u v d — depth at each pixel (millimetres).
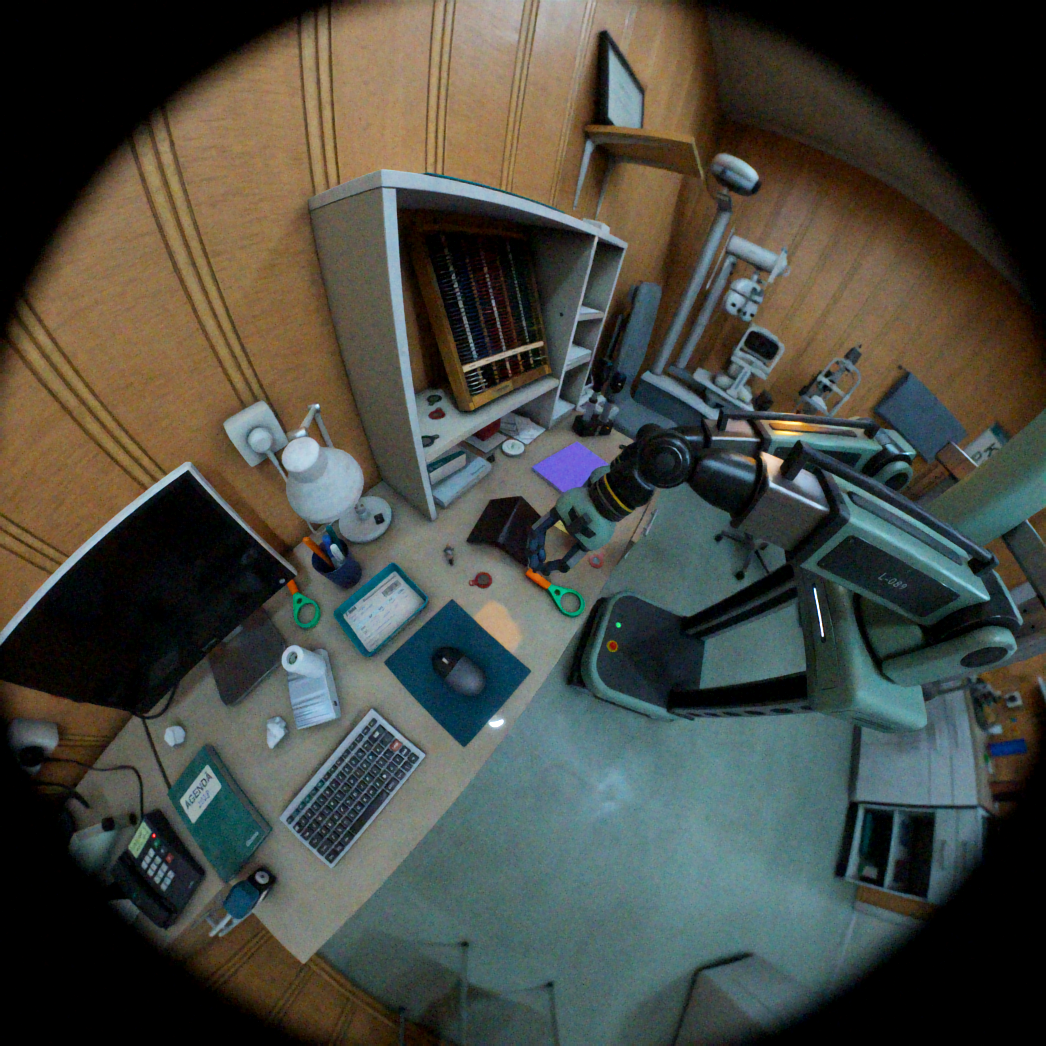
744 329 1464
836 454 318
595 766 926
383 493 666
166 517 190
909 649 160
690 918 489
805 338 1217
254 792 248
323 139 132
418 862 608
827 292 932
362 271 235
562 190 473
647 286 966
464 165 288
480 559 604
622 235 816
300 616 454
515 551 593
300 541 553
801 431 344
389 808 302
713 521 1899
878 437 281
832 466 170
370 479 662
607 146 399
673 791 865
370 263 221
